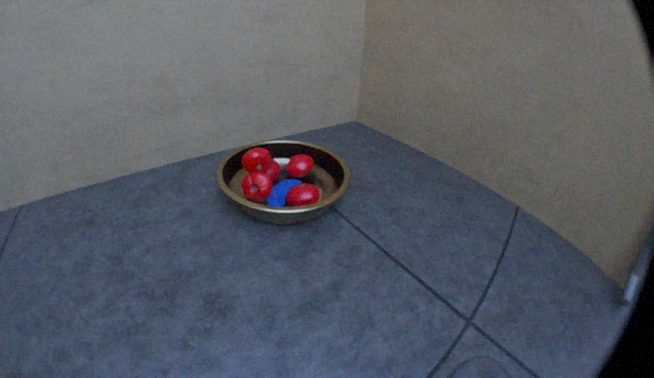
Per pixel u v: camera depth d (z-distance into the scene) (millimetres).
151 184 847
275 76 1092
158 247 580
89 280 436
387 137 1288
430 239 602
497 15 576
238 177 887
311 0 1003
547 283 325
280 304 458
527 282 367
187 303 443
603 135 247
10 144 527
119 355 293
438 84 954
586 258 289
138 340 337
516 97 620
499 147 741
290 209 604
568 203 432
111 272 477
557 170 486
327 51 1181
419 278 488
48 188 695
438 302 415
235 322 414
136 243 581
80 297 384
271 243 622
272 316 431
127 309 397
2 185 533
